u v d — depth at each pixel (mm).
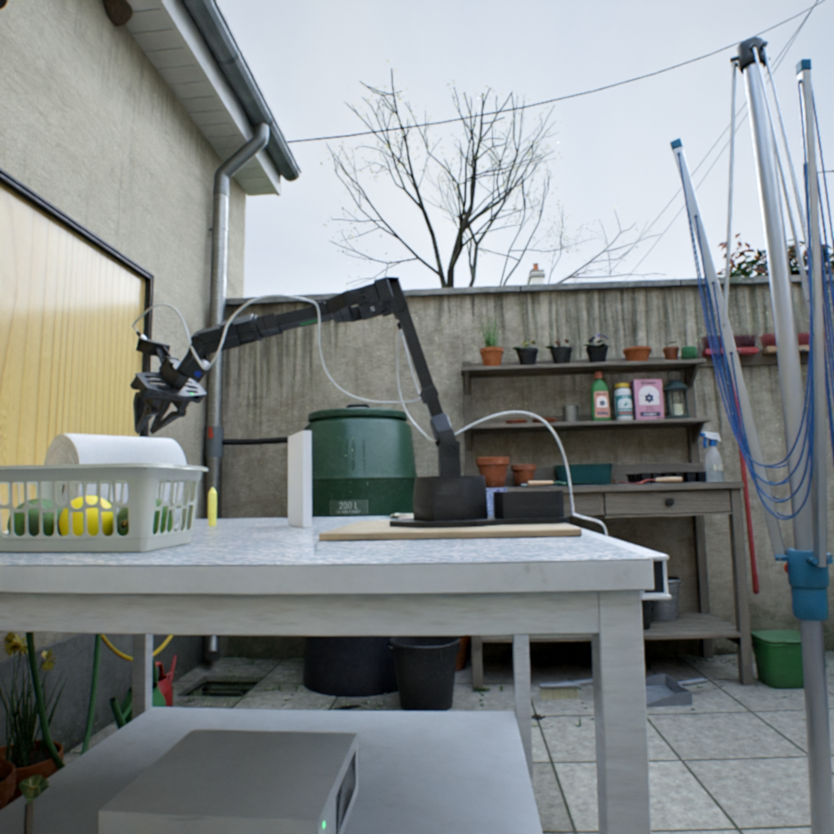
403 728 1571
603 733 562
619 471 3037
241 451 3271
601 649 571
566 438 3156
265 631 597
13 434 1309
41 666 1585
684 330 3179
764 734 1985
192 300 3098
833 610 2957
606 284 3207
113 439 1127
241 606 602
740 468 3074
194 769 1082
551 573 573
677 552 3048
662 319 3195
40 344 1406
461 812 1141
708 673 2680
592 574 570
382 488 2640
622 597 575
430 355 3260
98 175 2270
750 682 2490
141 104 2599
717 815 1499
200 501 3124
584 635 2588
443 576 580
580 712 2271
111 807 941
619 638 571
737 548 2560
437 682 2303
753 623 2979
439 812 1143
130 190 2504
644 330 3195
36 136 1914
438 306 3290
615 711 563
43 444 1407
